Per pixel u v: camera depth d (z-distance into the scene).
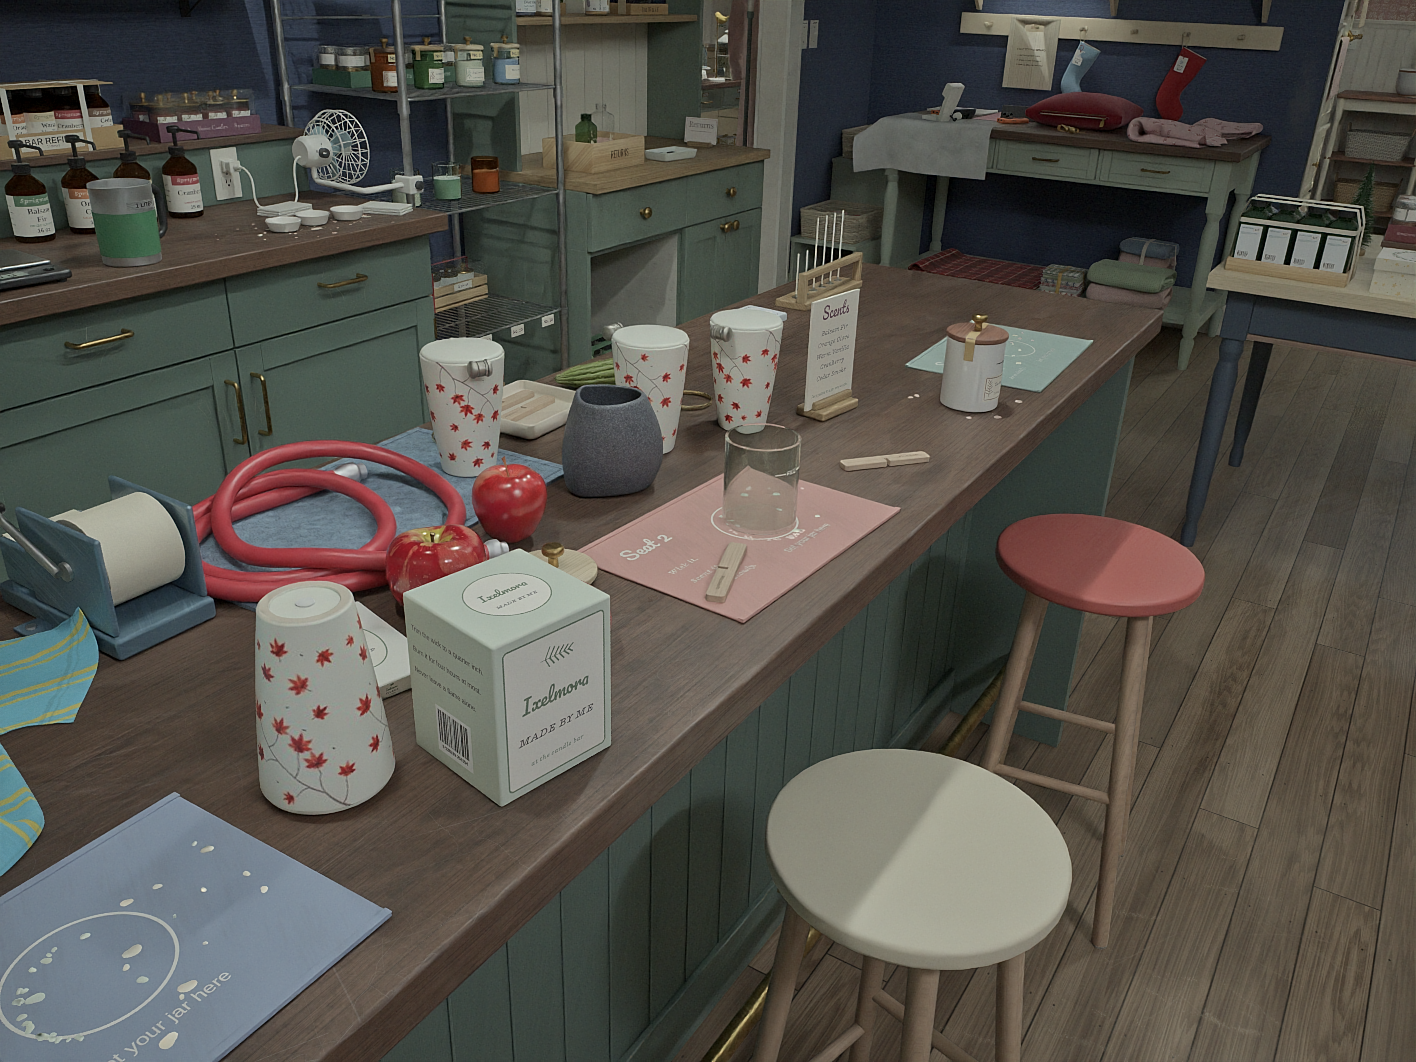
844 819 1.207
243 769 0.805
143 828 0.743
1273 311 2.960
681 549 1.127
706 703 0.895
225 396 2.413
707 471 1.313
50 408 2.104
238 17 2.832
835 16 5.344
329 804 0.754
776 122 5.186
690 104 4.157
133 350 2.213
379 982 0.640
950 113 5.027
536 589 0.793
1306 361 4.999
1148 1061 1.710
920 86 5.687
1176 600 1.672
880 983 1.451
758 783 1.728
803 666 1.762
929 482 1.304
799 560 1.113
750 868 1.783
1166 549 1.810
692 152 3.795
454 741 0.794
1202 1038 1.751
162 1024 0.607
